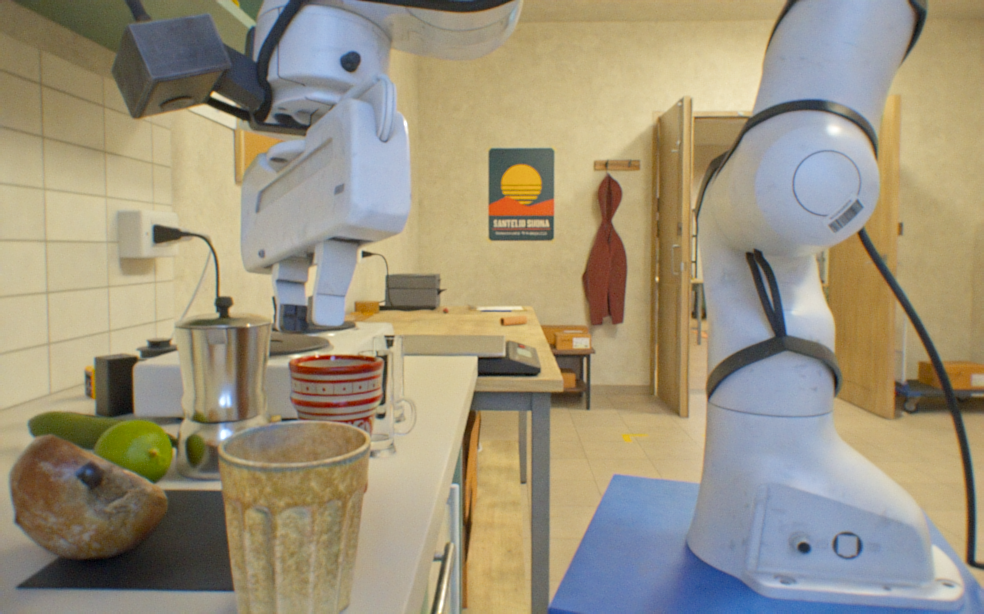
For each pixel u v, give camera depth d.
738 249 0.635
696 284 7.790
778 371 0.577
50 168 0.986
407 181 0.359
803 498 0.566
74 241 1.041
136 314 1.215
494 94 5.054
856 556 0.561
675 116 4.543
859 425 4.245
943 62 4.952
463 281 5.122
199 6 0.934
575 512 2.845
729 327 0.602
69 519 0.428
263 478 0.357
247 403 0.637
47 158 0.979
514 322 2.396
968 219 4.997
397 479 0.625
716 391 0.618
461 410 0.893
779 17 0.616
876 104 0.560
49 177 0.984
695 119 5.081
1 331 0.891
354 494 0.385
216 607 0.402
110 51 1.146
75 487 0.429
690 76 5.008
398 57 4.162
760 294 0.581
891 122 4.322
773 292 0.572
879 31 0.558
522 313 2.849
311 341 0.938
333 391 0.544
